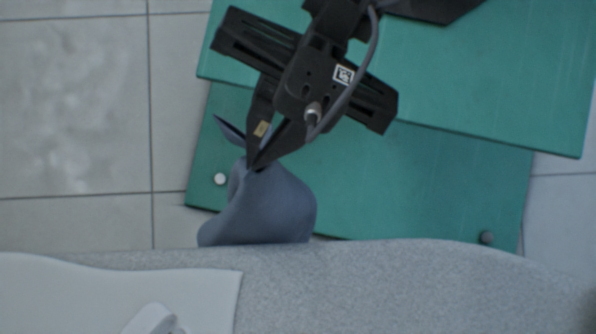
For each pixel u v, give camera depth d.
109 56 2.075
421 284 1.130
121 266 1.132
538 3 1.376
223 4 1.374
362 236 2.003
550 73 1.362
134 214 2.026
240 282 1.128
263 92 0.951
